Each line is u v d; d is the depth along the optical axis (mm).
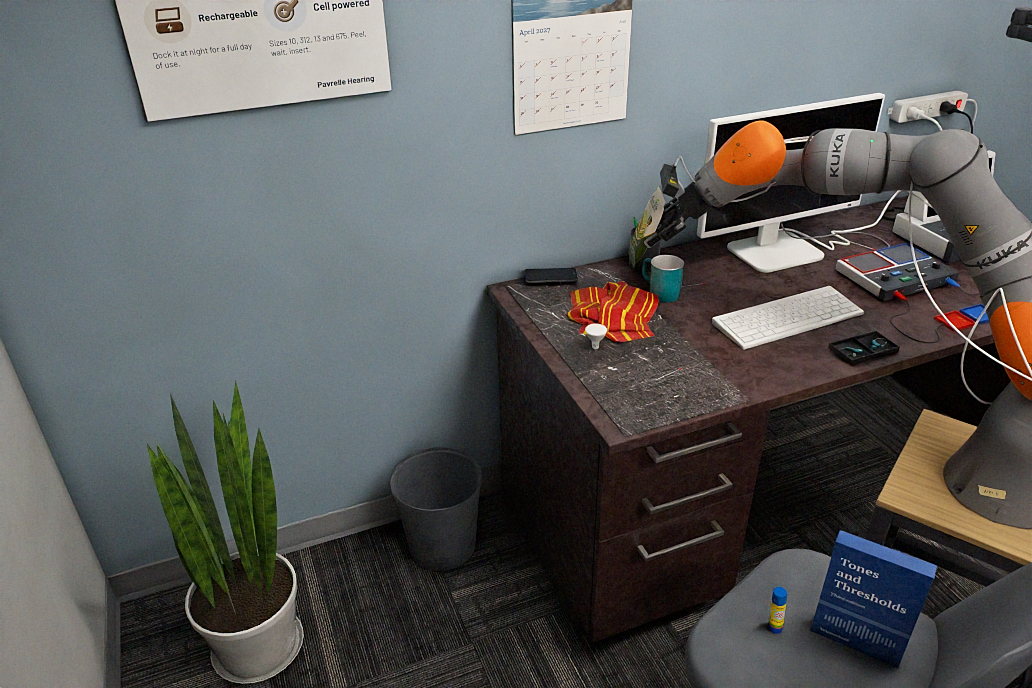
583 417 1705
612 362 1843
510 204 2059
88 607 1933
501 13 1802
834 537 2382
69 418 1904
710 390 1752
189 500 1706
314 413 2159
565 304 2057
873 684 1473
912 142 1656
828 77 2236
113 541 2125
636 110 2059
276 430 2141
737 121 1983
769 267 2182
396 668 2043
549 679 2012
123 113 1617
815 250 2260
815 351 1873
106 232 1721
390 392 2218
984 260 1561
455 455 2324
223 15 1585
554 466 2003
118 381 1903
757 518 2449
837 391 2962
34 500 1715
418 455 2316
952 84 2424
